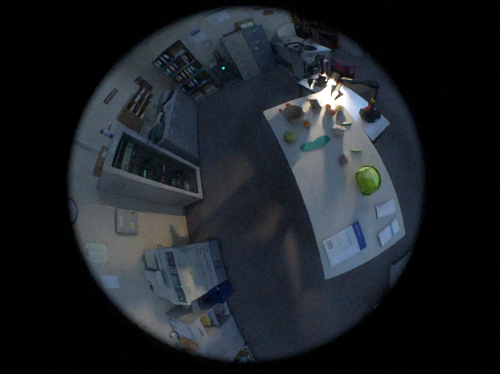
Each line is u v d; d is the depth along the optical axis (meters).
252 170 1.892
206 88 2.793
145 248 1.214
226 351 0.688
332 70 1.500
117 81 1.016
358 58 1.494
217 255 1.581
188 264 1.090
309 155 0.905
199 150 2.462
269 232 1.579
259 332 1.118
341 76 1.395
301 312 1.065
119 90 1.122
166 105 2.037
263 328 1.134
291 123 0.982
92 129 0.739
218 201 1.983
